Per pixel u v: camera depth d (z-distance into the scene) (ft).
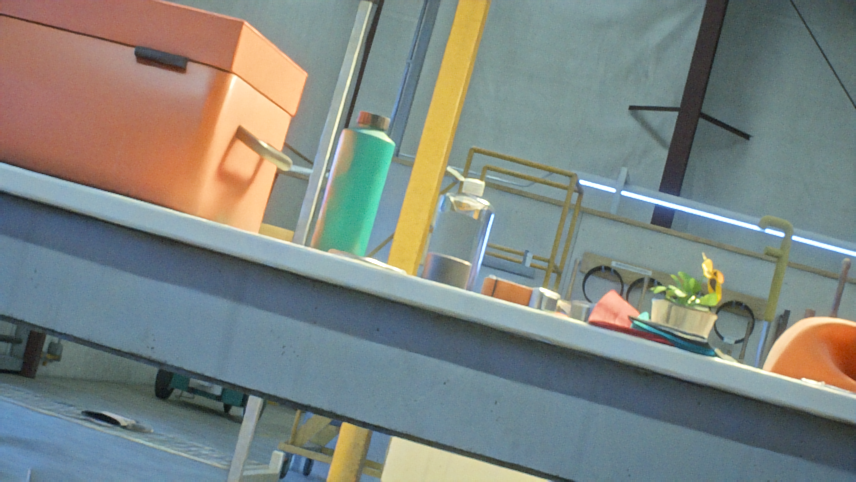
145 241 7.213
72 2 7.500
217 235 7.002
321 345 7.061
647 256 33.938
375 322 7.040
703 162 62.438
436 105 14.746
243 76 7.516
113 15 7.459
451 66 14.765
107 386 43.722
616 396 6.872
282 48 53.853
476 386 6.955
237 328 7.117
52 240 7.271
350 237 7.892
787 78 62.311
